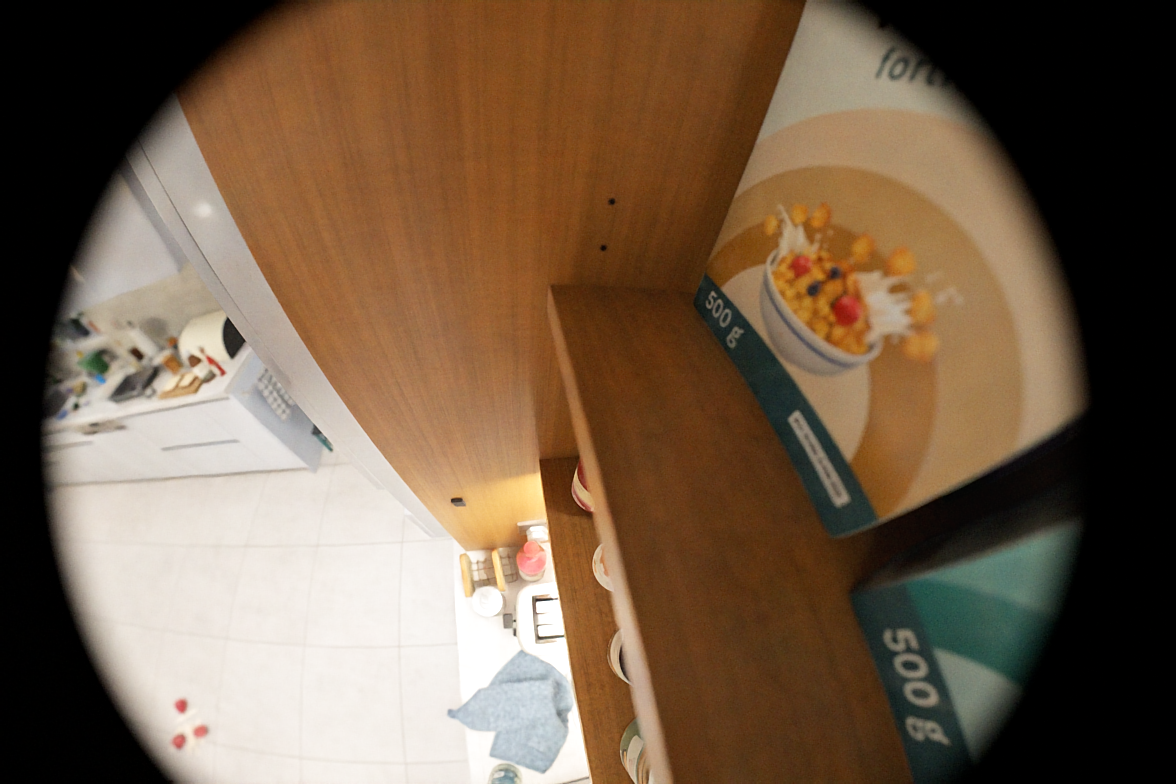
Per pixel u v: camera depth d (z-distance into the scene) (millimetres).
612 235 177
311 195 115
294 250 136
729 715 69
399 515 1693
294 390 278
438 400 281
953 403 58
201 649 979
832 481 106
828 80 65
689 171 144
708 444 131
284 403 1400
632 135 125
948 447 60
